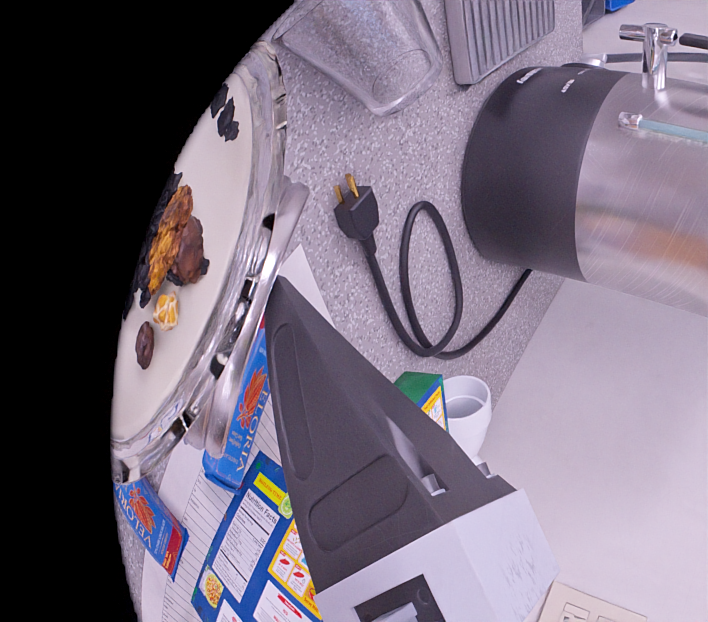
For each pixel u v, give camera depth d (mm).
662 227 383
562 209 400
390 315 376
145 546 125
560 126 371
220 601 196
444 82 322
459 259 464
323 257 281
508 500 106
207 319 57
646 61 345
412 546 78
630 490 620
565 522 601
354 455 78
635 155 363
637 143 360
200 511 204
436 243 416
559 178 384
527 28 362
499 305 580
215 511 221
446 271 449
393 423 88
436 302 450
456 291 466
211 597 195
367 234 293
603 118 364
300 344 79
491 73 377
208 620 185
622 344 718
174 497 174
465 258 474
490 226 435
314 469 79
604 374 695
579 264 446
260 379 231
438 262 430
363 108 251
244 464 230
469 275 493
